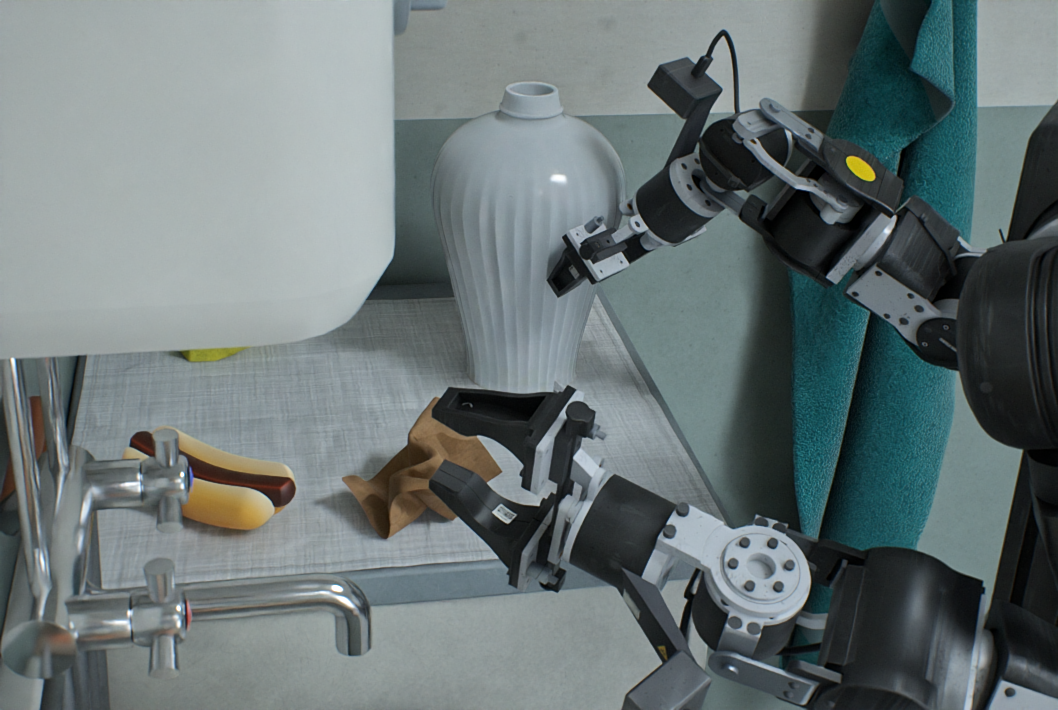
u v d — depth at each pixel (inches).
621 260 47.80
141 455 44.66
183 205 20.24
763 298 65.44
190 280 20.74
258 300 21.07
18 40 18.86
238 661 43.66
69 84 19.23
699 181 47.69
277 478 43.66
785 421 68.58
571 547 32.25
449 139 50.49
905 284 44.68
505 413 32.33
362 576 43.03
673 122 60.91
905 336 46.34
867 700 30.37
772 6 59.52
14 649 25.39
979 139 64.01
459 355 55.43
